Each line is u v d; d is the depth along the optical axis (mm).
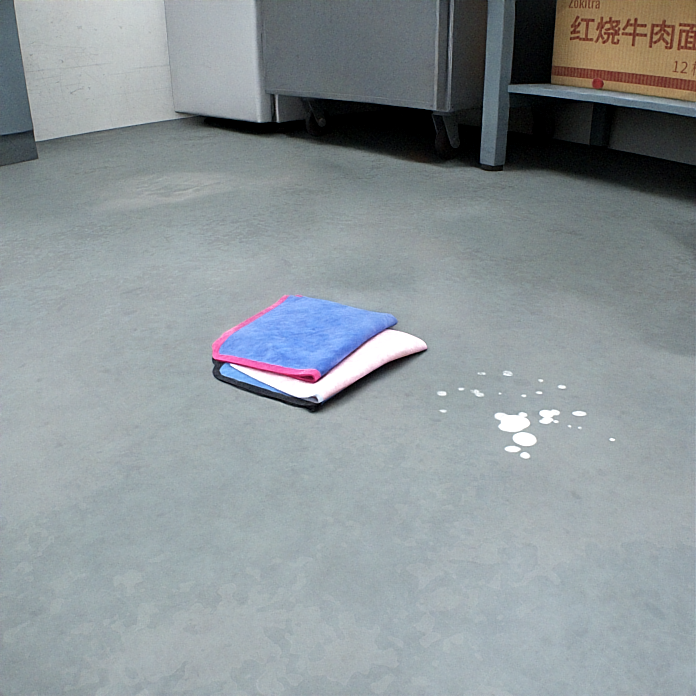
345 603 313
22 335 598
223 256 792
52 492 388
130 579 325
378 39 1236
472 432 446
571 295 669
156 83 2082
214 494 389
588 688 262
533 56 1327
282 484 398
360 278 716
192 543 351
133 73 2012
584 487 389
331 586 323
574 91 1083
